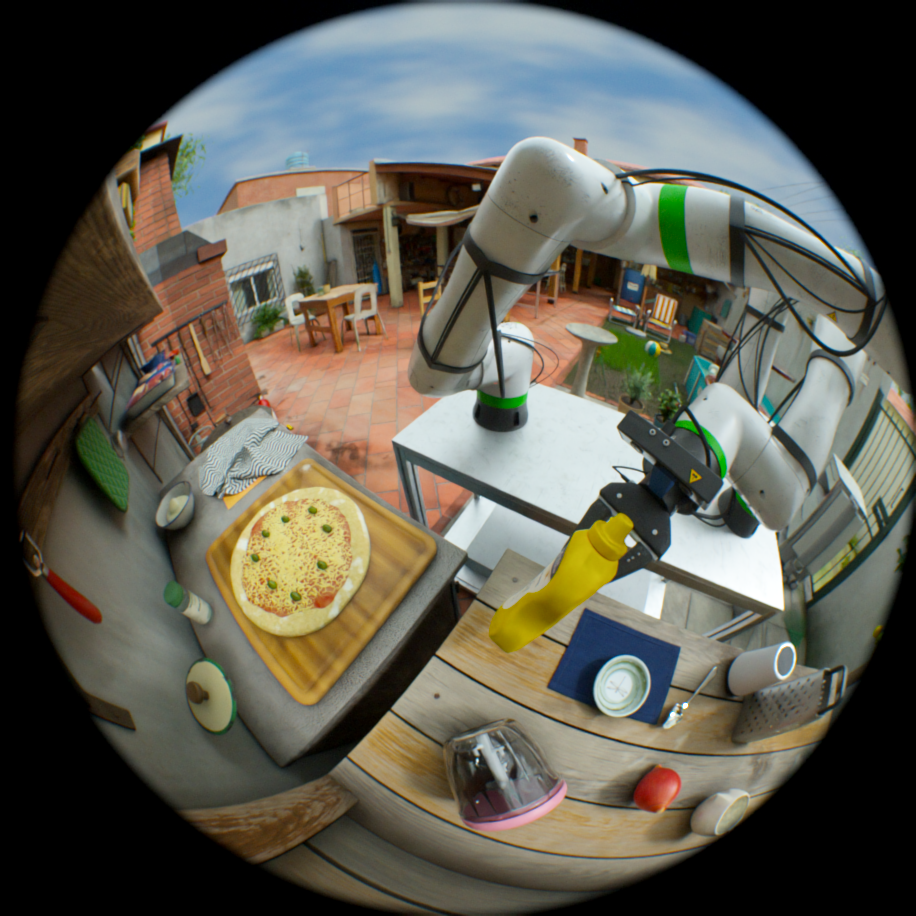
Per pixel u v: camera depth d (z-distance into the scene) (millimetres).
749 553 379
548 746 217
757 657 162
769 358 283
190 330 1179
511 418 673
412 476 752
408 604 375
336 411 2299
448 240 7575
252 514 455
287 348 3848
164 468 665
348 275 5462
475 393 828
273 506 459
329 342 3787
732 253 126
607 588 933
